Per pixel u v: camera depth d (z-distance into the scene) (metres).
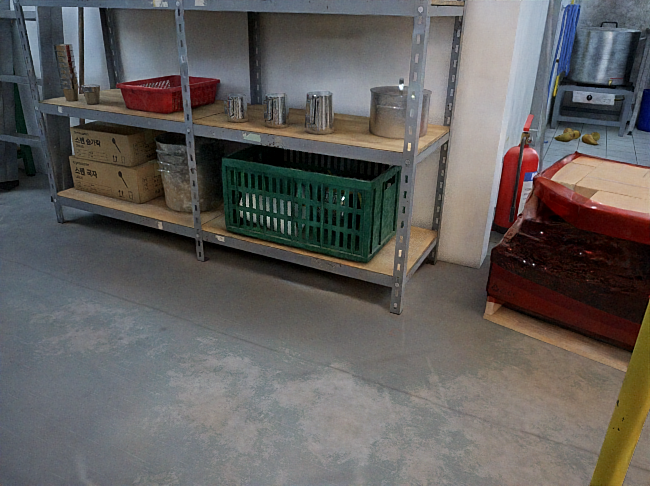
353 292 1.917
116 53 2.552
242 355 1.562
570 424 1.326
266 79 2.231
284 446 1.243
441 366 1.533
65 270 2.026
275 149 2.234
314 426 1.305
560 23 3.910
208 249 2.225
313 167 2.210
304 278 2.007
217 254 2.183
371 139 1.711
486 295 1.916
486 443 1.264
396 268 1.721
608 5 4.656
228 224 2.023
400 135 1.715
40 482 1.133
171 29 2.356
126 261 2.107
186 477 1.155
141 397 1.386
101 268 2.048
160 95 1.985
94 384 1.429
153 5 1.775
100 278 1.974
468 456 1.226
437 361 1.554
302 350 1.590
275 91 2.233
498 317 1.742
